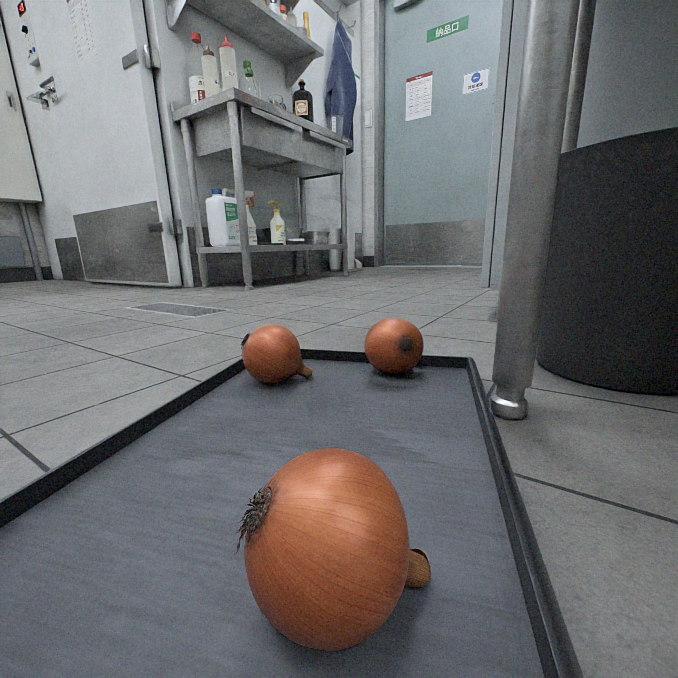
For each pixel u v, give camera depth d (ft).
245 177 6.532
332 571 0.393
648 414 1.202
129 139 5.464
